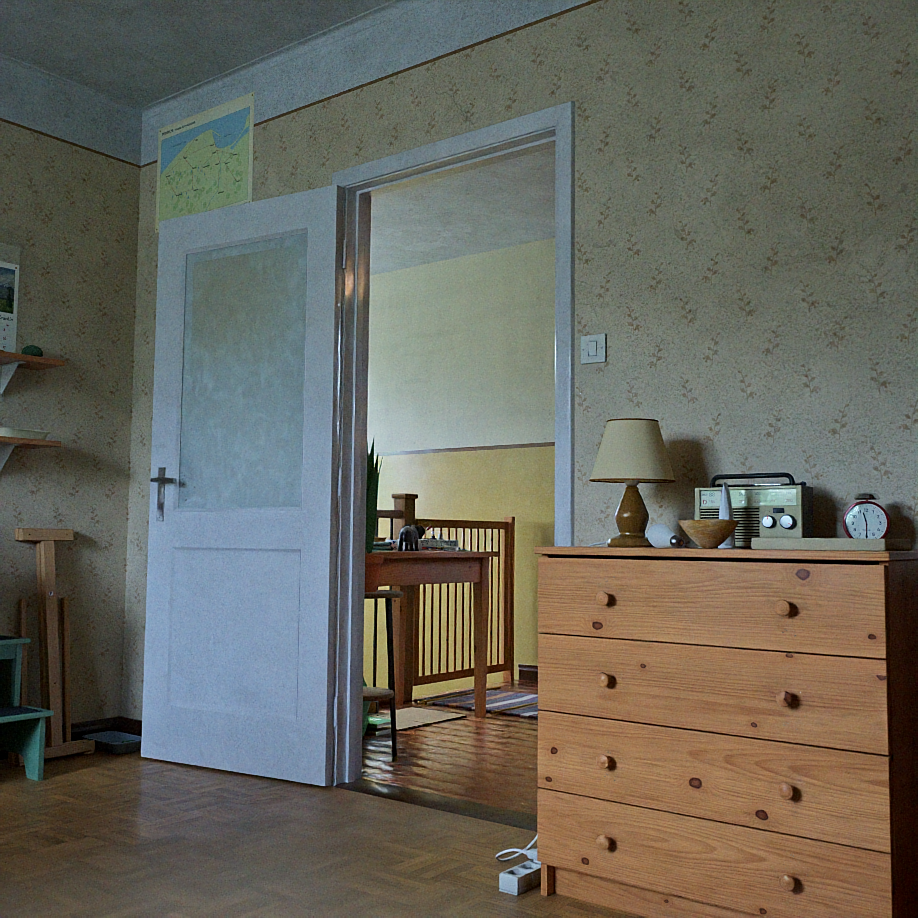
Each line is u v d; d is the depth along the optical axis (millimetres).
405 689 5101
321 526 3382
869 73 2426
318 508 3394
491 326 6242
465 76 3205
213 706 3577
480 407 6252
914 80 2361
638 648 2204
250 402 3602
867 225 2404
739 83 2630
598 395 2826
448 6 3269
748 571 2064
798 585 2000
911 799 1973
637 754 2188
